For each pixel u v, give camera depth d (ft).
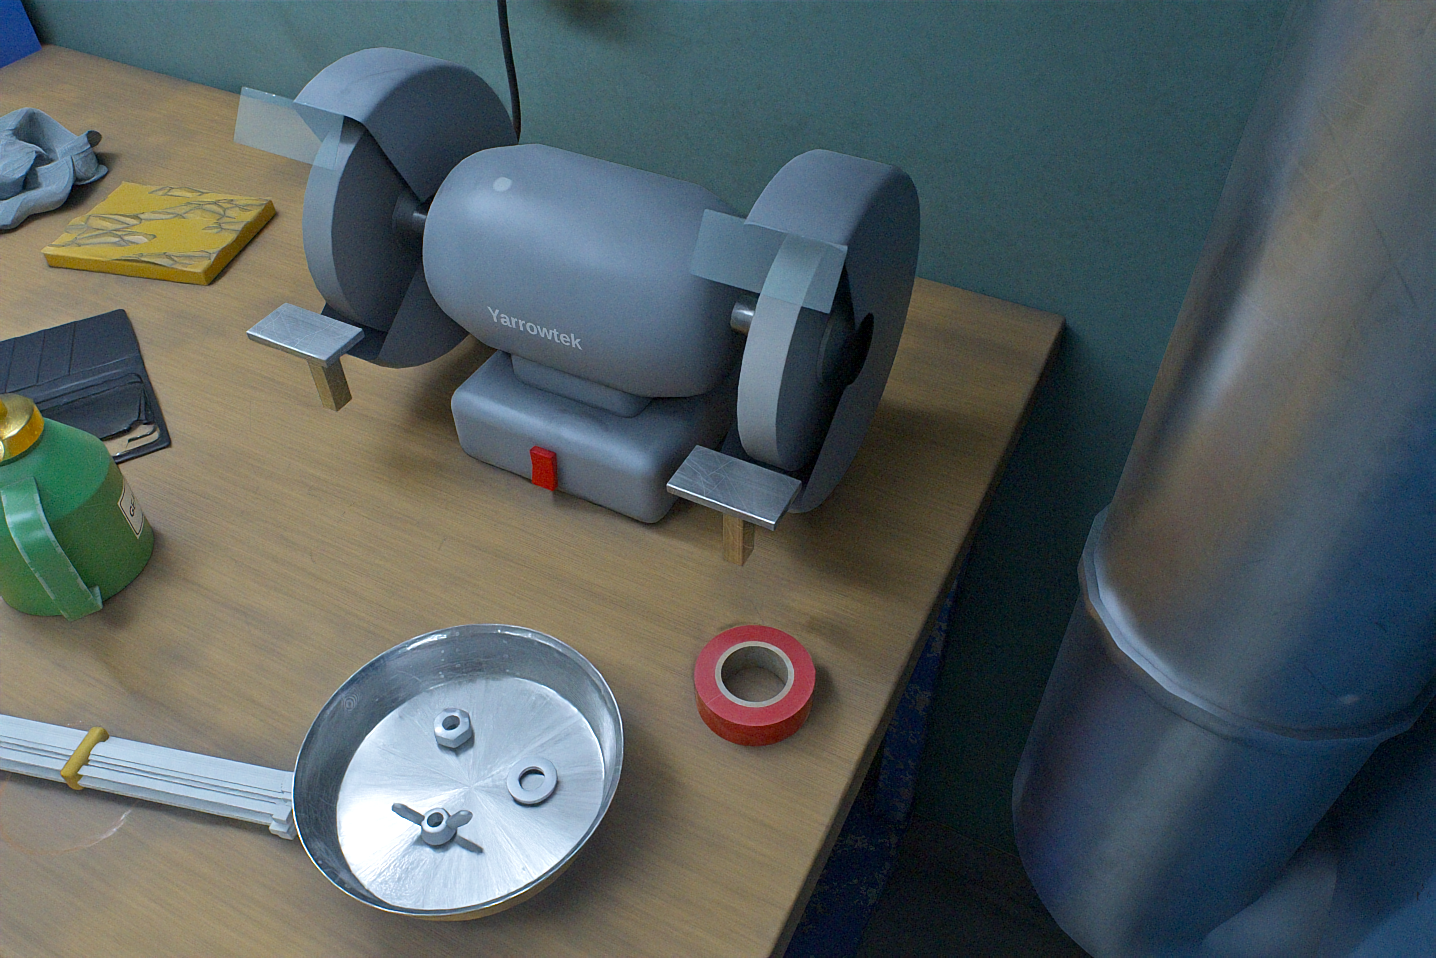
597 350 1.903
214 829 1.693
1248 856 1.732
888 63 2.473
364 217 2.067
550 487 2.145
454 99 2.119
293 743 1.802
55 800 1.730
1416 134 0.963
